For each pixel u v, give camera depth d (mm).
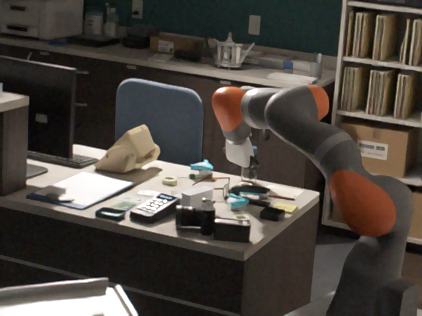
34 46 5131
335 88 4808
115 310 1871
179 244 2774
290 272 3152
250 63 5065
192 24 5436
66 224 2915
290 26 5223
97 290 1959
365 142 4827
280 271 3046
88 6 5517
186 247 2767
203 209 2797
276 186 3379
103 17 5640
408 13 4958
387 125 5085
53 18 5261
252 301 2829
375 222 2445
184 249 2778
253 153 3187
